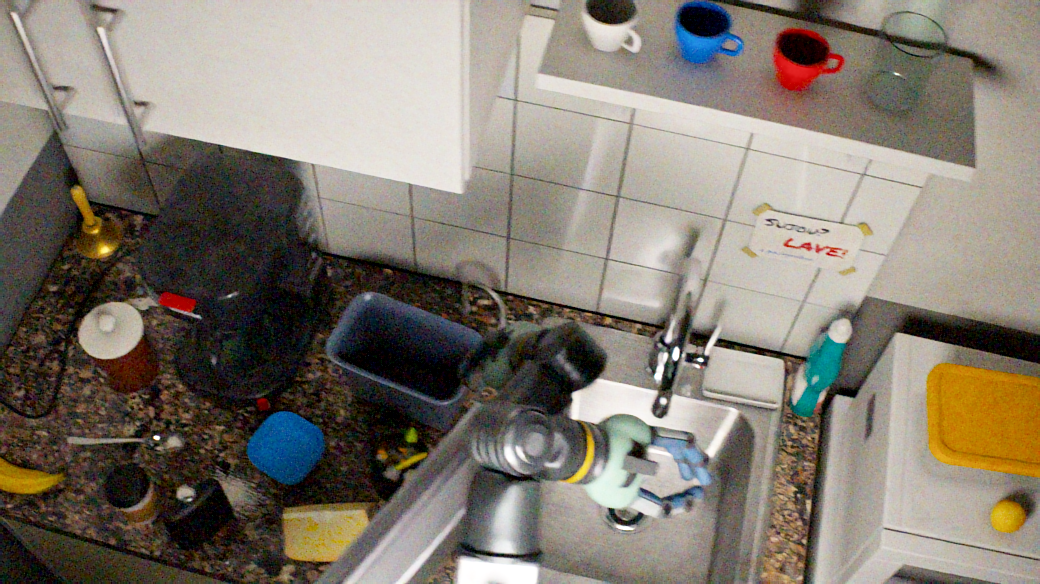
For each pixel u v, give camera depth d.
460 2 0.881
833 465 1.678
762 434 1.655
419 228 1.678
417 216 1.654
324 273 1.679
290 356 1.642
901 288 1.543
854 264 1.510
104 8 0.975
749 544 1.554
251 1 0.928
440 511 1.059
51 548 1.792
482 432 0.924
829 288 1.569
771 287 1.600
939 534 1.344
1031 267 1.437
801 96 1.103
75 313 1.701
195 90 1.048
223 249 1.410
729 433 1.724
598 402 1.744
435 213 1.637
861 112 1.096
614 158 1.443
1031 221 1.363
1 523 1.740
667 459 1.812
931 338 1.627
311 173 1.621
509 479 0.916
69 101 1.078
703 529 1.746
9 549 1.797
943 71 1.140
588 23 1.089
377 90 0.992
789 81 1.090
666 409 1.415
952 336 1.610
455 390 1.666
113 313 1.571
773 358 1.709
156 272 1.387
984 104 1.221
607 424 1.007
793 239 1.492
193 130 1.104
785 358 1.735
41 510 1.519
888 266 1.509
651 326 1.776
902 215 1.402
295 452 1.592
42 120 1.630
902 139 1.079
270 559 1.504
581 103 1.369
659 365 1.673
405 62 0.952
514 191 1.549
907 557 1.341
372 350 1.683
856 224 1.439
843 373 1.763
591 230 1.584
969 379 1.389
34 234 1.683
